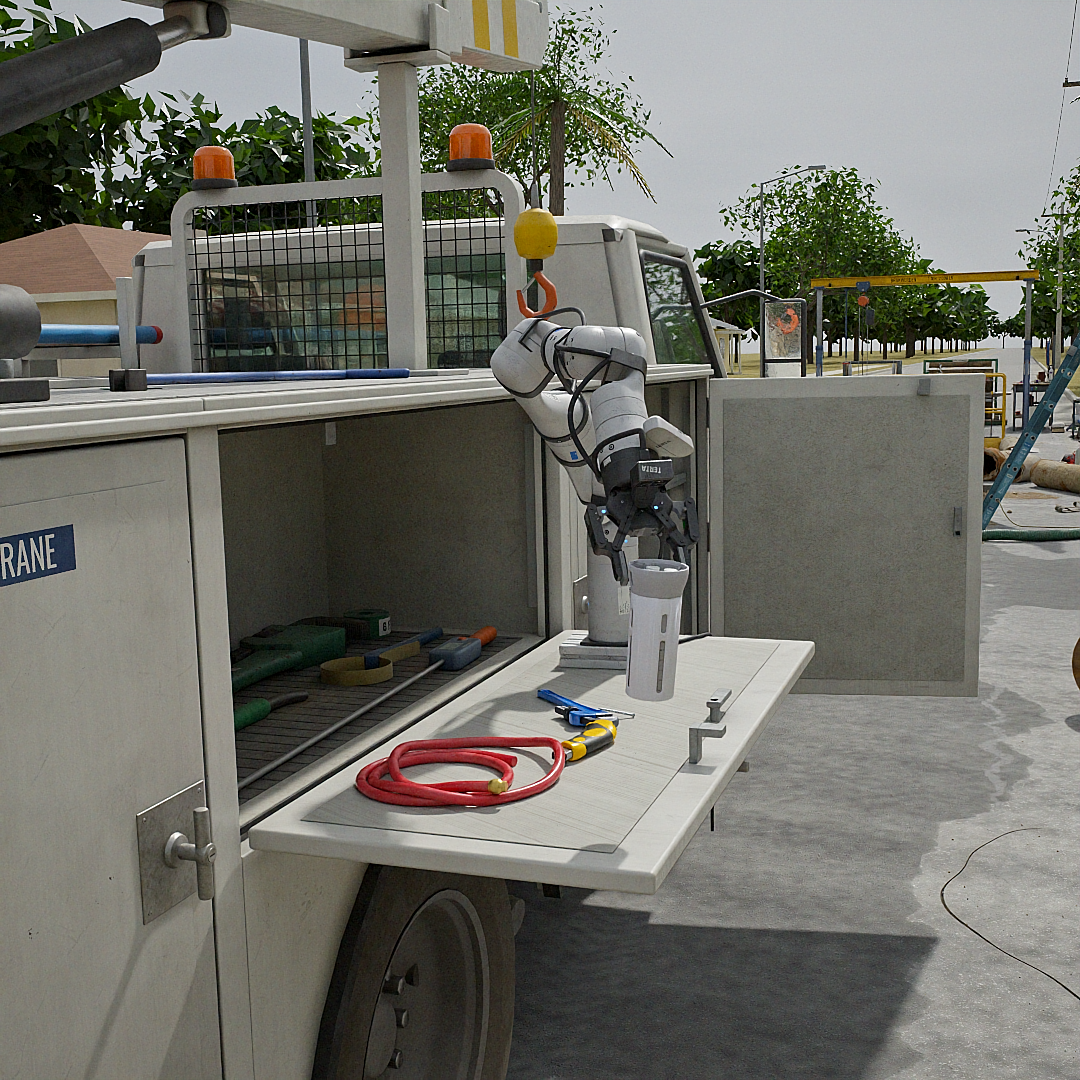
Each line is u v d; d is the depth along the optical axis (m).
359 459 2.902
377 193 4.257
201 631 1.539
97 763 1.367
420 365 2.703
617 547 1.609
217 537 1.565
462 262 5.173
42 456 1.282
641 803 1.682
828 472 3.946
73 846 1.335
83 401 1.382
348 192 4.284
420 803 1.683
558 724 2.050
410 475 2.867
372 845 1.575
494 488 2.806
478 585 2.849
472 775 1.810
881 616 3.979
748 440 3.971
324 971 1.838
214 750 1.571
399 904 2.127
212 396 1.578
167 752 1.480
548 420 2.126
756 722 2.045
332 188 4.301
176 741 1.496
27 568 1.262
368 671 2.382
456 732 2.019
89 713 1.353
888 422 3.897
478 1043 2.530
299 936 1.771
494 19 2.962
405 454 2.864
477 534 2.834
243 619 2.649
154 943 1.467
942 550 3.923
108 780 1.385
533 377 2.016
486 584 2.843
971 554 3.913
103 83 1.753
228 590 2.596
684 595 4.118
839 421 3.920
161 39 1.887
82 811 1.347
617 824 1.609
